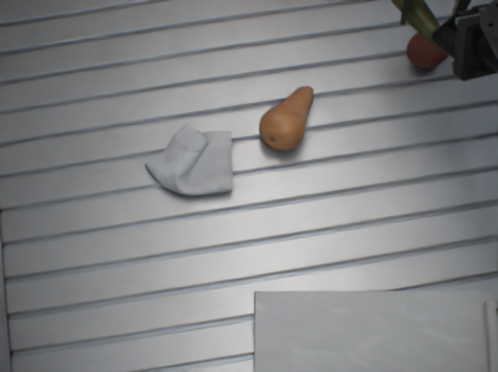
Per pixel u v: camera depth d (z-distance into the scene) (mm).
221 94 1417
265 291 1279
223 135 1381
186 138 1332
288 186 1356
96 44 1454
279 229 1329
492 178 1361
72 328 1269
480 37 1029
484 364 1235
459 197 1348
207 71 1434
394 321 1261
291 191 1352
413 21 1189
